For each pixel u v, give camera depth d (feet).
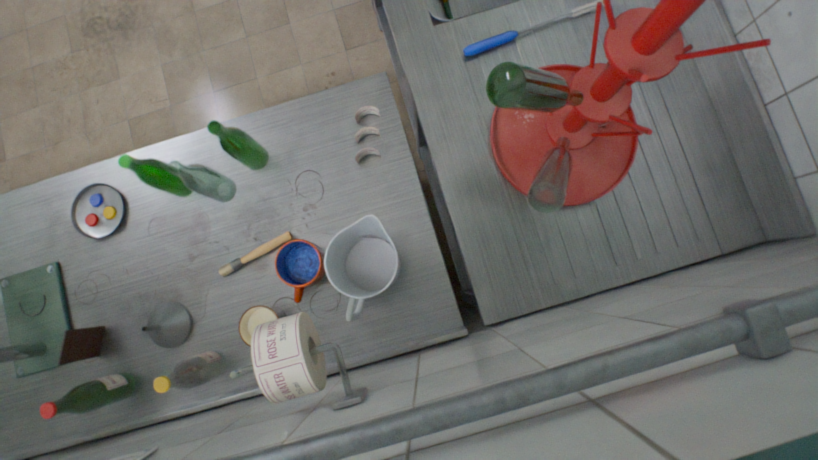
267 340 2.025
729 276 2.366
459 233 3.310
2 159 6.759
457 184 3.353
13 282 3.509
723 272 2.546
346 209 3.450
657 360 1.110
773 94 2.823
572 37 3.441
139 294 3.473
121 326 3.452
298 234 3.450
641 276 3.203
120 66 6.812
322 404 2.218
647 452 0.839
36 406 3.420
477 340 2.801
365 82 3.560
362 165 3.482
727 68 3.051
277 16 6.742
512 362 1.925
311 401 2.381
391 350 3.055
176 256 3.490
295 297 3.197
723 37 3.002
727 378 1.062
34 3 7.047
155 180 3.574
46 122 6.783
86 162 6.662
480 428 1.242
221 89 6.660
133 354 3.421
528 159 3.319
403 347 3.049
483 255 3.280
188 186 3.550
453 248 5.521
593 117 2.543
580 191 3.271
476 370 1.977
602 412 1.096
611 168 3.276
